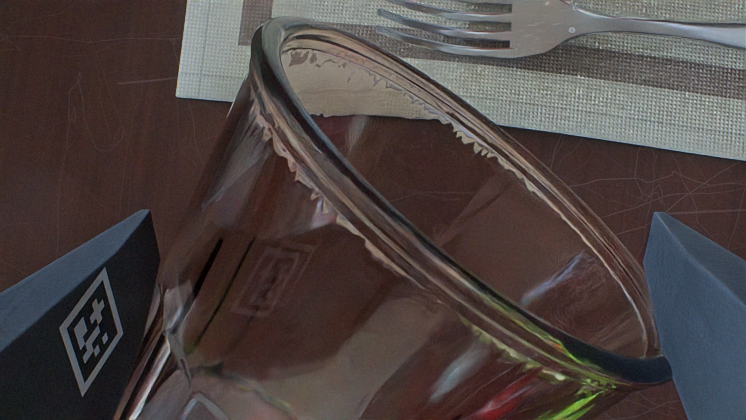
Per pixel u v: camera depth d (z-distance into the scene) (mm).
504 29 298
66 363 100
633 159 294
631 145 295
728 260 107
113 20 311
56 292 99
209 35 305
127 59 309
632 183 293
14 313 94
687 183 292
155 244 128
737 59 292
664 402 285
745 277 102
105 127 307
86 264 107
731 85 291
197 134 305
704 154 290
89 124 308
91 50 311
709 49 293
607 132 291
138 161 305
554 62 295
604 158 295
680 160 293
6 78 311
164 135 305
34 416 94
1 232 305
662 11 295
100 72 309
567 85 294
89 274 104
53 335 97
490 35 296
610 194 293
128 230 118
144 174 304
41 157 307
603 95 293
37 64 311
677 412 284
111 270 110
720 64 292
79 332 102
